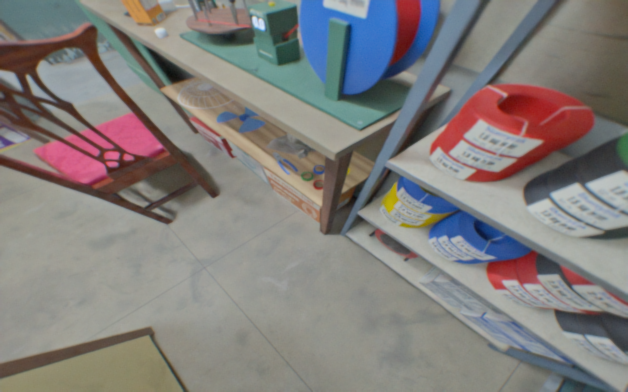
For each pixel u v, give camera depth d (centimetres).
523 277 53.7
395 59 40.7
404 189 58.3
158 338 94.7
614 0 30.2
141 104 186.6
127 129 100.3
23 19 193.6
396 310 99.4
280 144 100.1
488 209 39.7
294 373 87.6
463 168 40.4
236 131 106.4
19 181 142.7
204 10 56.3
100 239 120.0
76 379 59.4
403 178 59.6
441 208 55.0
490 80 45.2
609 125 39.3
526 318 59.5
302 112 48.0
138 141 96.3
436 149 43.8
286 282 106.5
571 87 39.0
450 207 54.6
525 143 31.3
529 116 38.1
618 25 31.4
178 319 98.5
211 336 94.8
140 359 79.4
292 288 105.0
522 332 66.9
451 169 42.3
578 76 37.5
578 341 54.4
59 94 196.3
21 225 125.2
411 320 97.2
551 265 47.5
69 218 127.3
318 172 89.6
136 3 68.4
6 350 93.0
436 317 97.7
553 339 56.9
